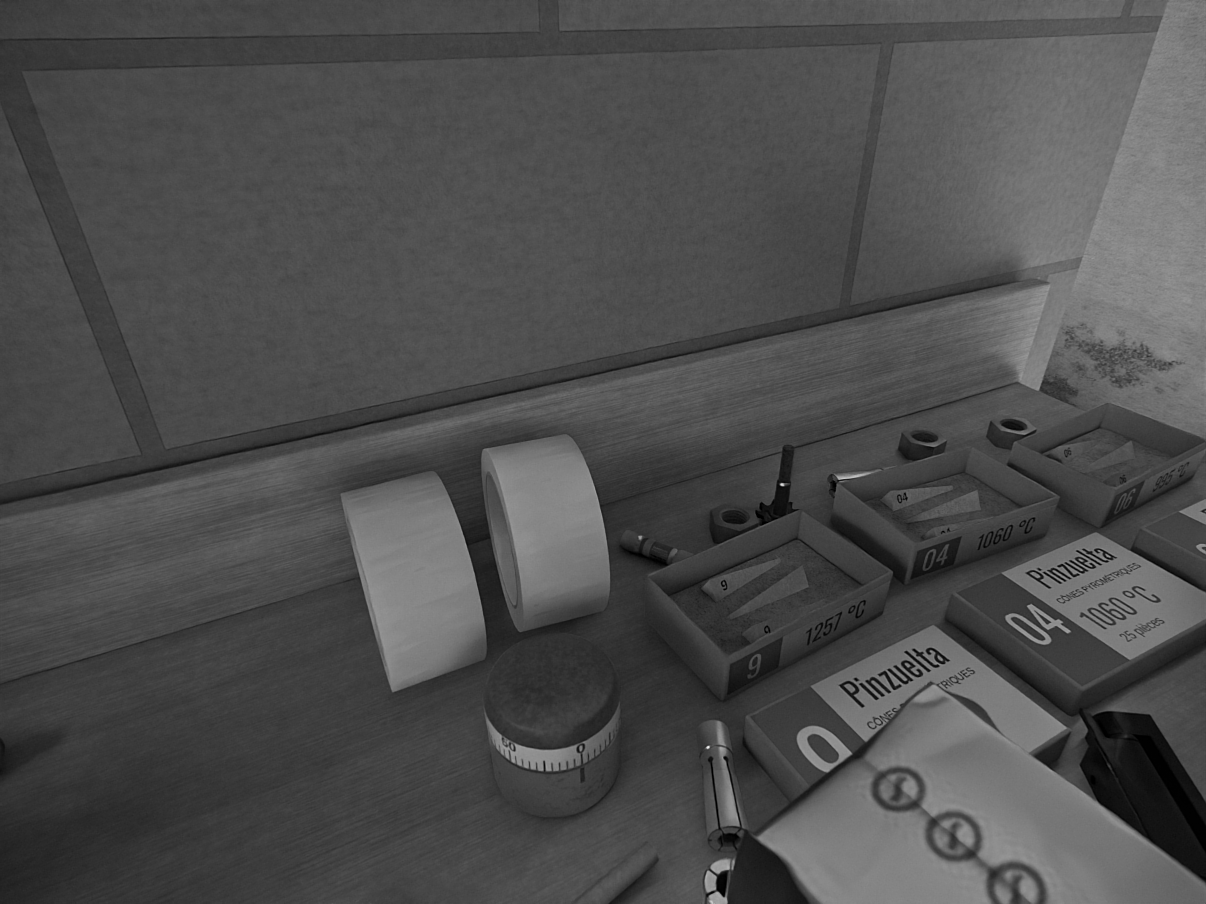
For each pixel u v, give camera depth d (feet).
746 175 1.632
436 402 1.543
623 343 1.689
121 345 1.233
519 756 1.014
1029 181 2.058
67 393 1.230
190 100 1.125
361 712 1.251
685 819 1.079
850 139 1.715
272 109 1.177
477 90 1.301
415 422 1.461
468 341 1.512
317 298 1.339
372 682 1.307
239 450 1.402
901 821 0.610
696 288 1.711
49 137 1.071
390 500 1.183
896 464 1.919
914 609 1.452
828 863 0.583
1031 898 0.560
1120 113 2.098
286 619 1.447
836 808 0.621
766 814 1.084
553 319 1.578
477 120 1.324
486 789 1.124
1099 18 1.895
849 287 1.932
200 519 1.336
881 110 1.717
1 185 1.072
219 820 1.087
